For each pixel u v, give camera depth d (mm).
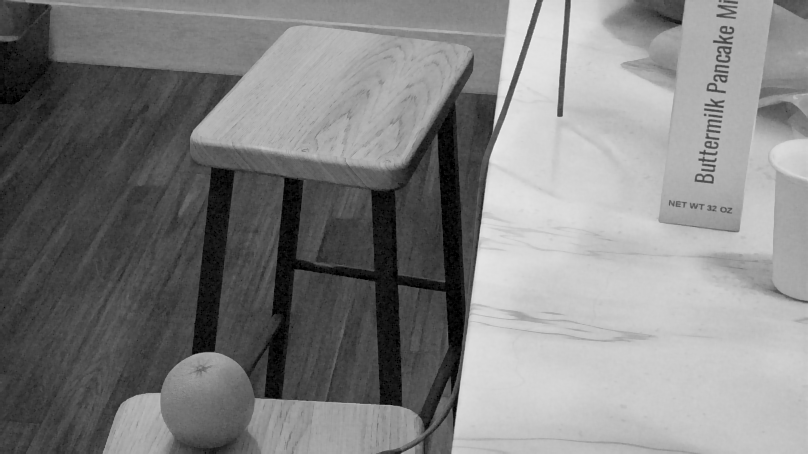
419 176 3381
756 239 1124
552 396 935
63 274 2948
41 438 2488
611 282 1060
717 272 1078
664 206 1134
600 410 924
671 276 1071
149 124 3561
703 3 1068
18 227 3103
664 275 1072
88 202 3210
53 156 3394
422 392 2648
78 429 2514
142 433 1364
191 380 1313
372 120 1972
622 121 1299
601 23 1503
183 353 2724
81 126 3536
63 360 2689
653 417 920
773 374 967
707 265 1087
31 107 3617
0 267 2961
